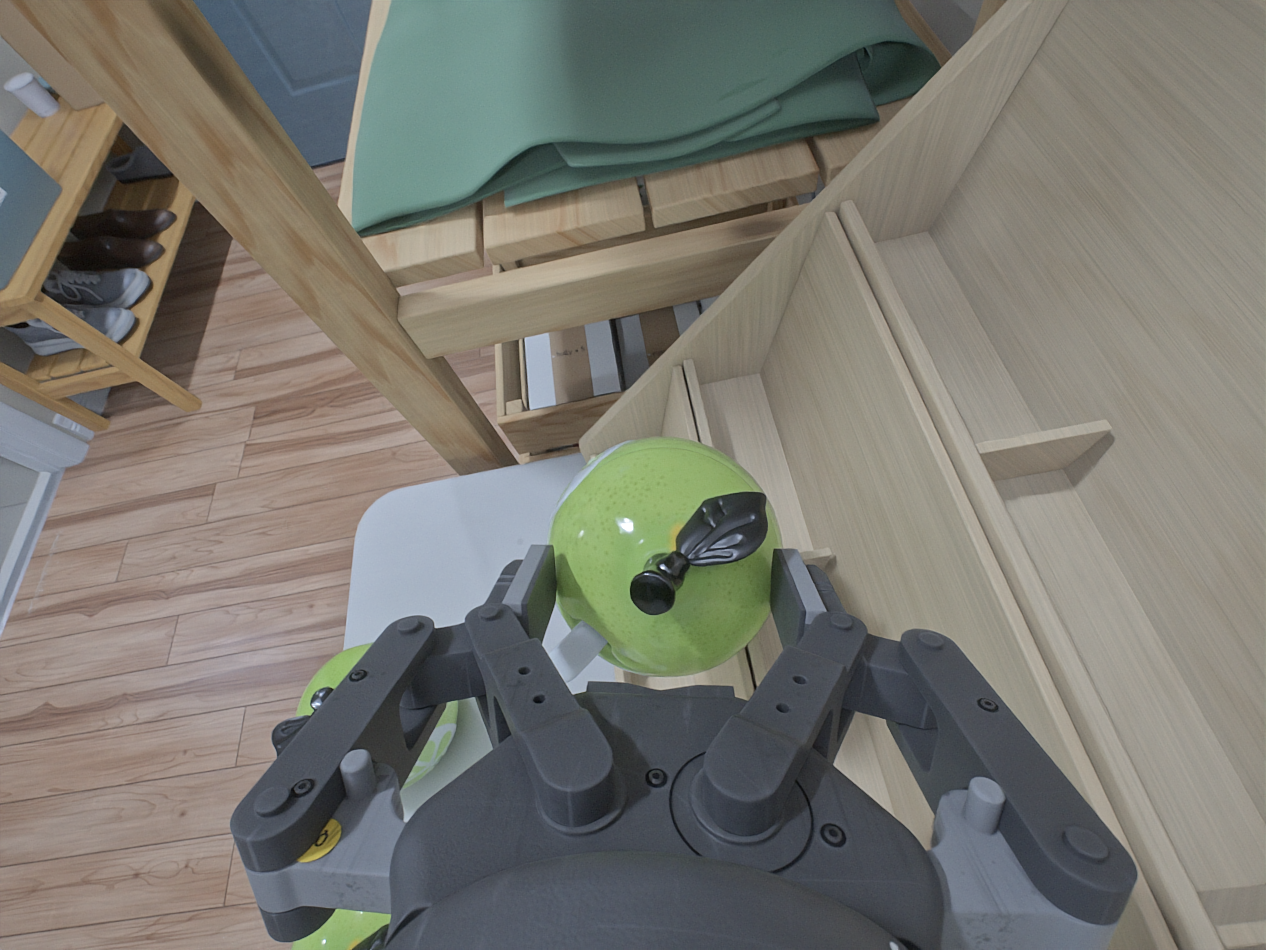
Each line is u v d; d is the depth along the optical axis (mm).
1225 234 148
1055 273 199
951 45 399
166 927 1022
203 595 1325
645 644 175
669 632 171
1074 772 145
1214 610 159
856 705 133
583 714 98
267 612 1278
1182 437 163
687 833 86
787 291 287
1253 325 144
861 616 247
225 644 1259
